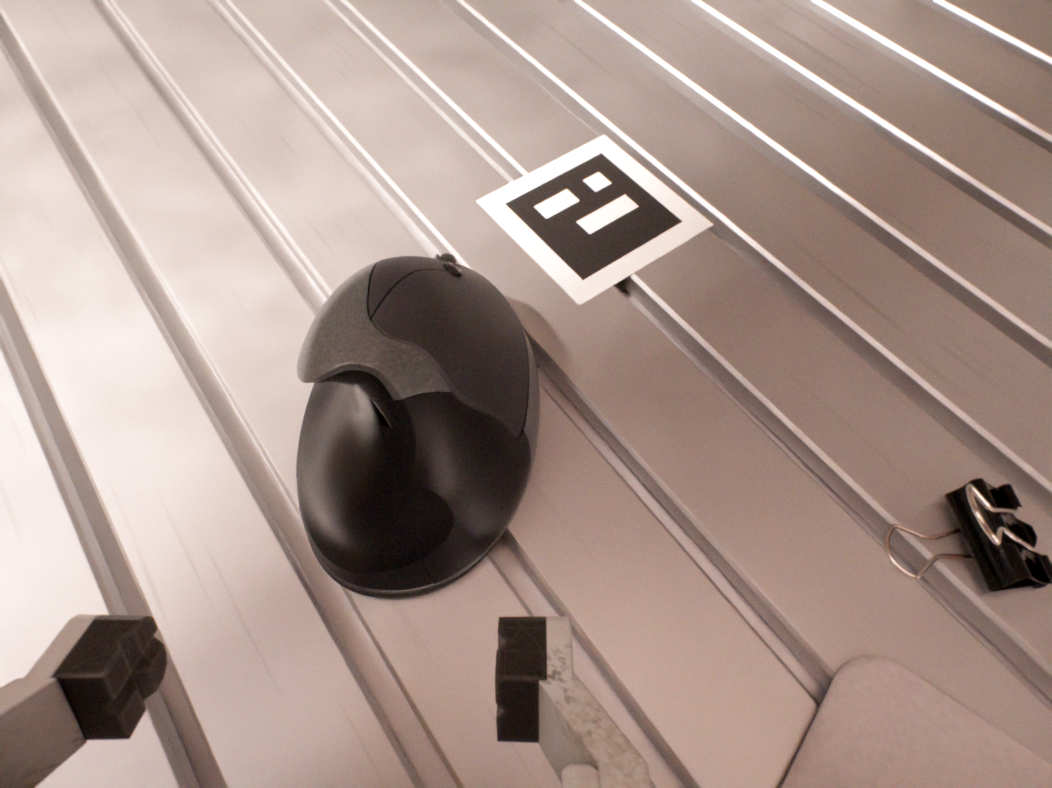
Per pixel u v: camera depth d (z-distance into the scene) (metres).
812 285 0.289
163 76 0.378
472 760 0.200
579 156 0.330
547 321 0.280
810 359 0.270
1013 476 0.251
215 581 0.227
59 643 0.137
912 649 0.214
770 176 0.322
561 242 0.302
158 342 0.277
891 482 0.243
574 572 0.227
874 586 0.224
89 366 0.271
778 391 0.262
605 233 0.304
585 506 0.239
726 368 0.270
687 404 0.260
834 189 0.319
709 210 0.313
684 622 0.219
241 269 0.296
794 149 0.331
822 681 0.218
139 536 0.235
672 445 0.251
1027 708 0.205
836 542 0.232
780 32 0.380
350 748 0.202
